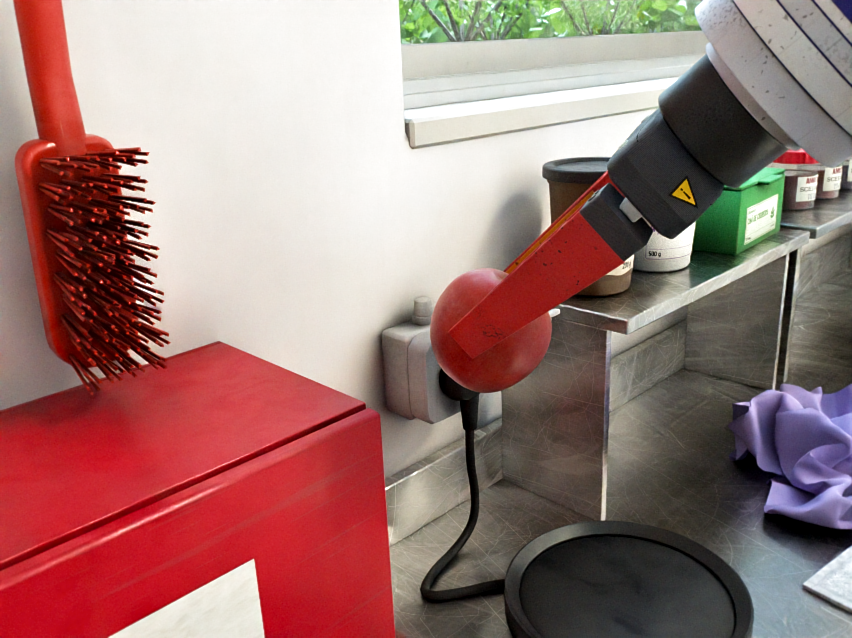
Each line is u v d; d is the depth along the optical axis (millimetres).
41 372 468
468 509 749
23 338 457
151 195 495
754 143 342
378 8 591
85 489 367
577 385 697
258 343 574
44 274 417
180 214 511
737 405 820
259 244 558
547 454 744
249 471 380
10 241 442
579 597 601
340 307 622
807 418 742
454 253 704
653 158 345
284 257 575
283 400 451
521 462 772
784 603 608
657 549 652
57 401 463
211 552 372
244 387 471
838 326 1160
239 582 387
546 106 748
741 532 696
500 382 445
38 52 391
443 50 817
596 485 711
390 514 688
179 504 356
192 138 506
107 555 334
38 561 317
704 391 971
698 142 348
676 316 1032
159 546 351
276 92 543
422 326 656
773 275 924
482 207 718
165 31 480
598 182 439
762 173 852
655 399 956
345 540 434
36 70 394
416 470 704
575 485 729
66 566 322
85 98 455
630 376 943
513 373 442
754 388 973
